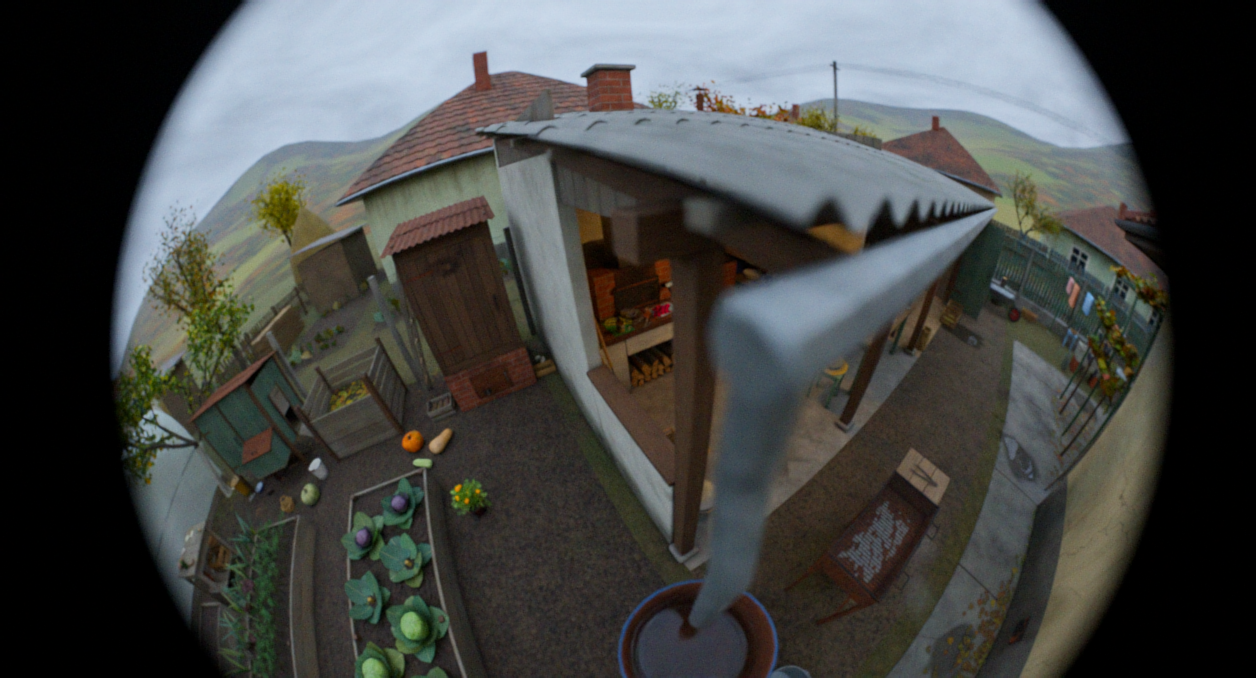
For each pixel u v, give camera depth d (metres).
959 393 2.852
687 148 0.380
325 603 1.292
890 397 3.041
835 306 0.222
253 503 1.827
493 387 3.494
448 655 1.161
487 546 2.119
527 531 2.255
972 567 1.269
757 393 0.238
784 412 0.252
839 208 0.267
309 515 2.009
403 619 1.197
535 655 1.425
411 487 2.254
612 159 0.952
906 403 2.920
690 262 0.759
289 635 0.713
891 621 1.255
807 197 0.248
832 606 1.512
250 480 2.103
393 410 3.124
